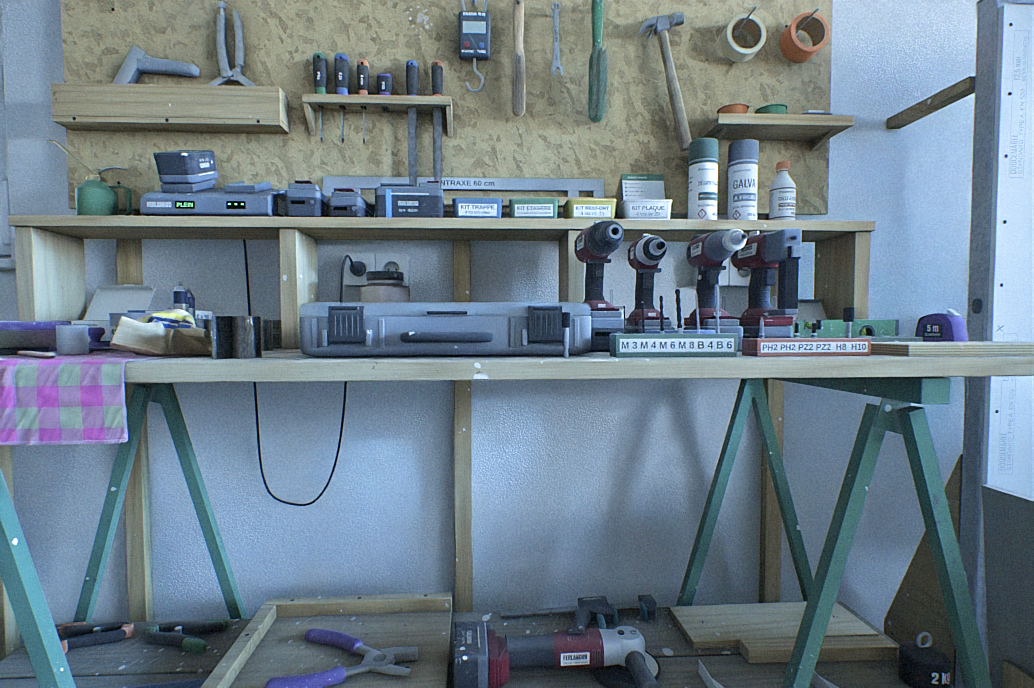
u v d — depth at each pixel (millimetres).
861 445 860
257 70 1295
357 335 777
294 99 1302
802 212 1374
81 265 1278
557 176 1340
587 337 816
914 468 843
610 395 1418
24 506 1358
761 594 1445
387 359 756
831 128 1280
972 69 1428
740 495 1447
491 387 1402
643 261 1042
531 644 1002
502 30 1319
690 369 742
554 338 796
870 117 1421
